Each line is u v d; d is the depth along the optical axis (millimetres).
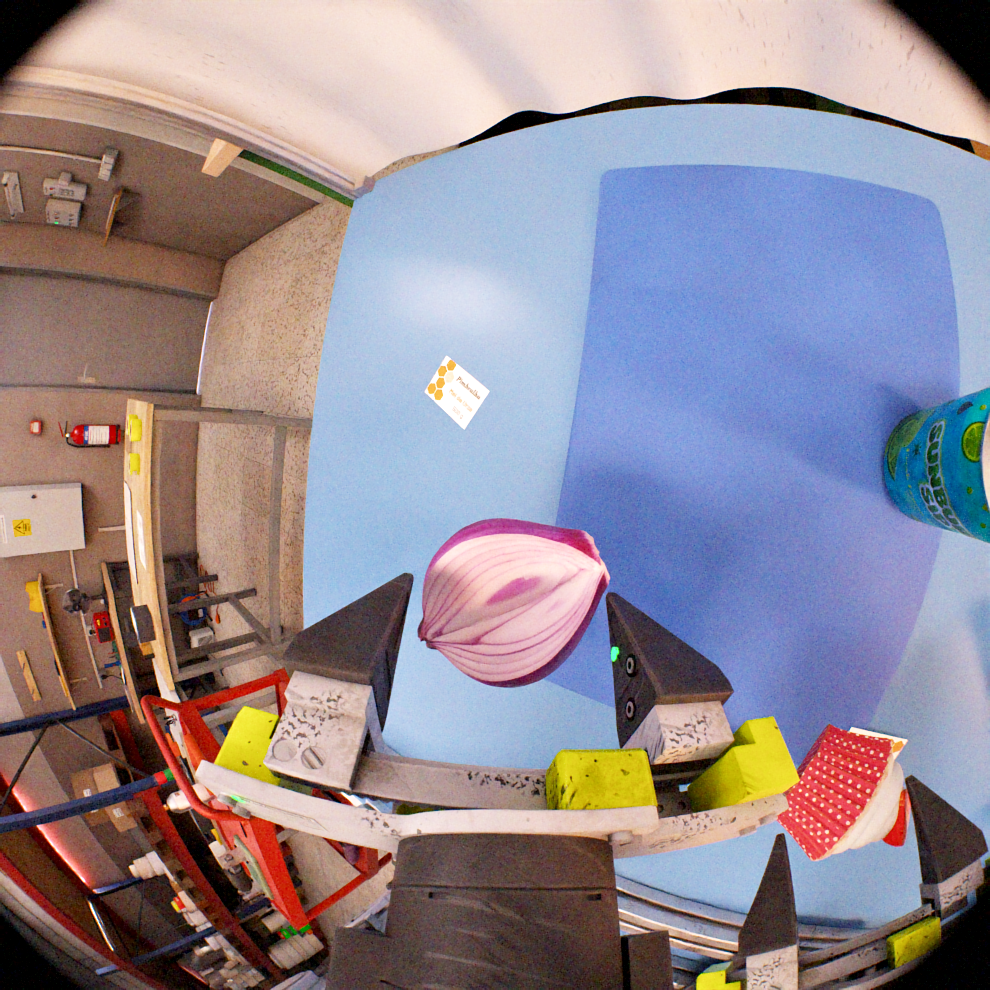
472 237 322
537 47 180
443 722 373
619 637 133
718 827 69
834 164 147
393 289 379
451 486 348
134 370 2275
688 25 121
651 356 244
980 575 120
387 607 126
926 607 146
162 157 1023
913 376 145
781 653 203
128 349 2183
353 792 76
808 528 194
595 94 227
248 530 2208
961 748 108
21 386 1477
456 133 307
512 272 302
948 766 111
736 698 218
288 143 313
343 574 445
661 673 102
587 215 261
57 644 1838
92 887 1470
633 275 244
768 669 207
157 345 2382
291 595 1940
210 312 2670
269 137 281
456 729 364
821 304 176
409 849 65
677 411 238
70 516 1836
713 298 216
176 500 2712
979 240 88
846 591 179
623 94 221
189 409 1654
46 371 1644
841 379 175
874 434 166
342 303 428
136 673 2486
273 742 78
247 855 680
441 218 340
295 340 1814
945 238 109
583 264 268
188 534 2853
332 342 440
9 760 1201
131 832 1505
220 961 2240
